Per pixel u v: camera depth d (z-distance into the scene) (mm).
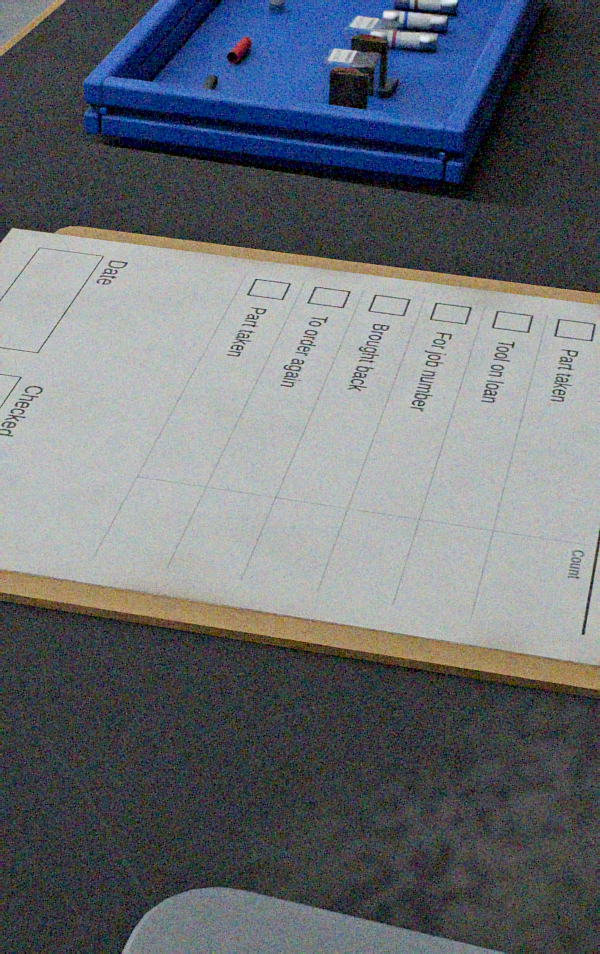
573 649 546
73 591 563
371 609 559
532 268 745
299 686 535
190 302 707
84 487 606
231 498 603
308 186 799
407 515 598
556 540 590
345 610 558
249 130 1007
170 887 471
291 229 766
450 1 1170
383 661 544
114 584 565
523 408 652
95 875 473
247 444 629
